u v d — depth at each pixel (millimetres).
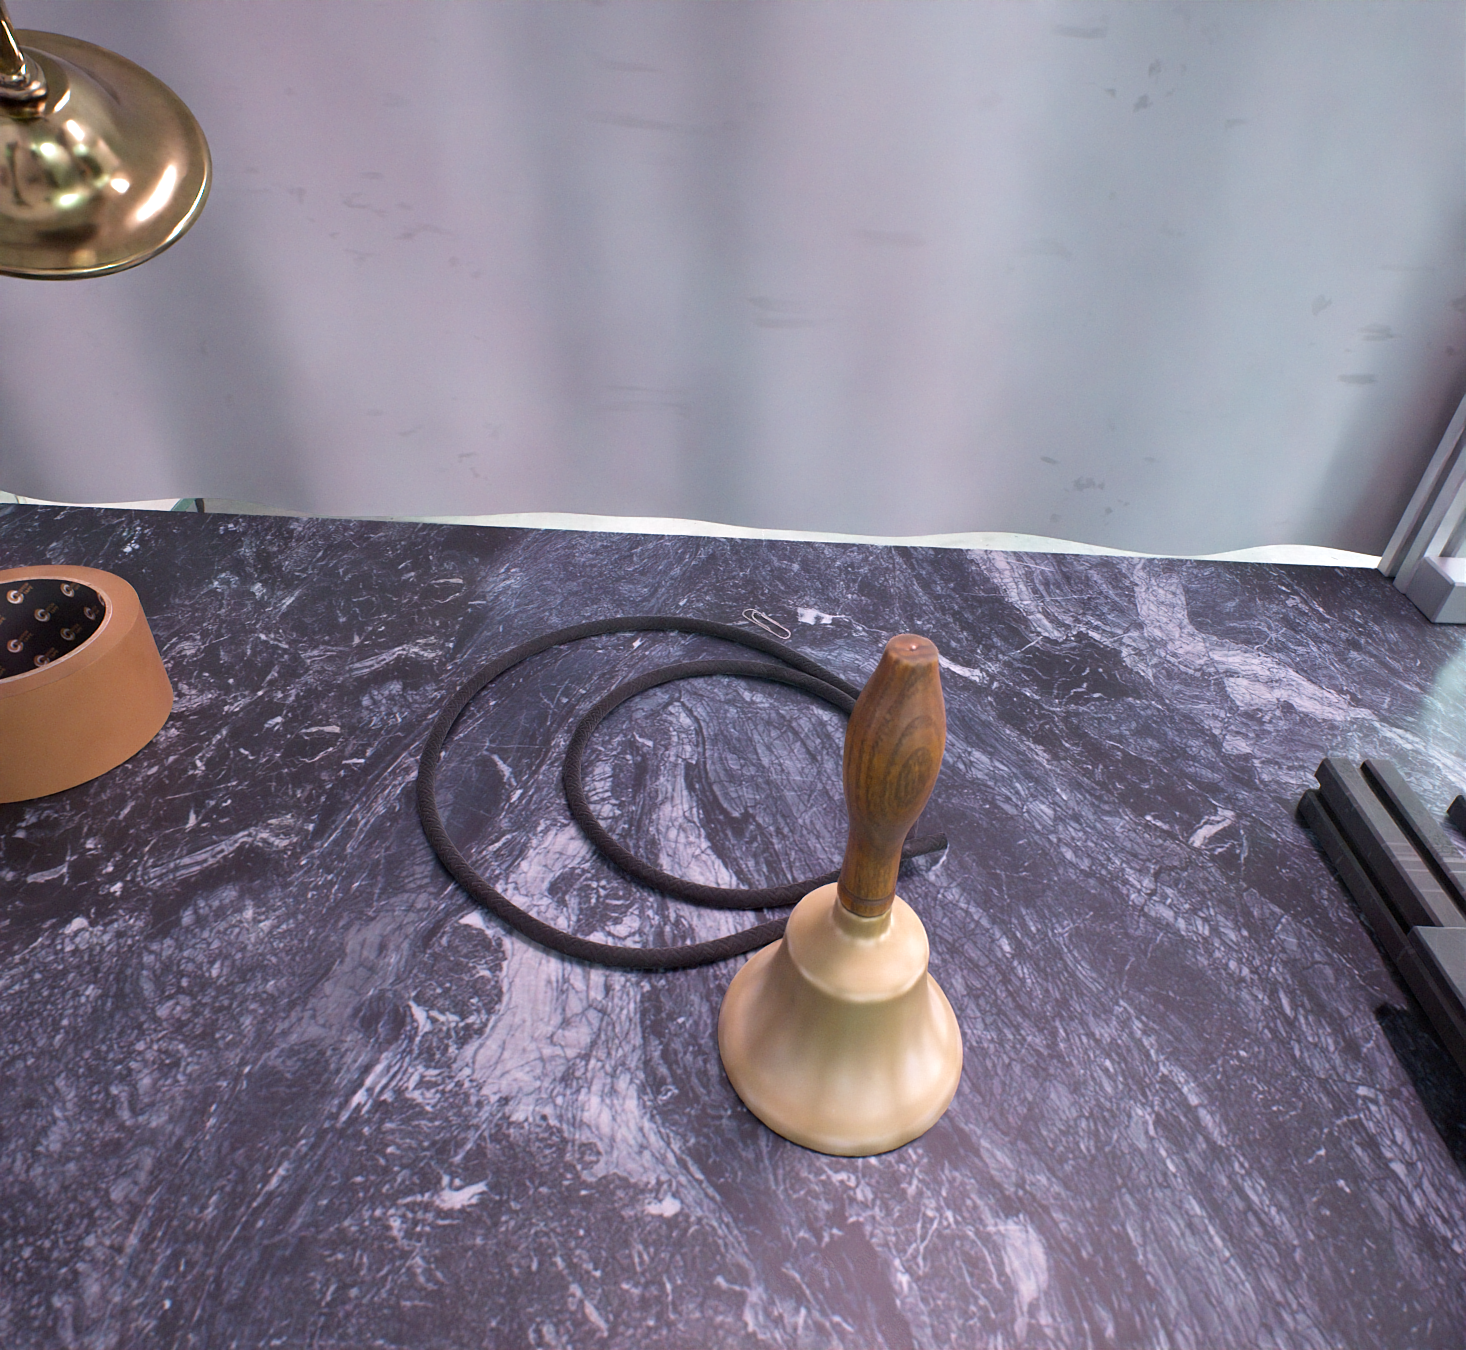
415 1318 262
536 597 534
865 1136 301
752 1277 274
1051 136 487
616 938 362
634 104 473
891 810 256
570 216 506
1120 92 473
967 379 556
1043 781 440
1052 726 471
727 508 601
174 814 398
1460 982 321
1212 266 506
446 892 374
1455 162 492
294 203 491
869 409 559
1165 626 545
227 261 506
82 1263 268
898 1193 295
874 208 496
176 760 422
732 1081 317
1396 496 596
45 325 528
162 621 499
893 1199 293
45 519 570
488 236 512
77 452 568
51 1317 258
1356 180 492
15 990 332
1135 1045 338
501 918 361
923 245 508
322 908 365
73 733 395
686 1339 262
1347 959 372
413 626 507
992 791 434
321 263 509
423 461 577
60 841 384
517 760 433
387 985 341
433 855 388
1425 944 333
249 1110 304
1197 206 491
